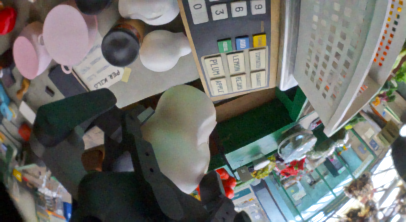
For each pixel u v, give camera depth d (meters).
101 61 0.283
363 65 0.098
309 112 0.733
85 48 0.196
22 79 0.137
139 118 0.087
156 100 1.441
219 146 1.035
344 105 0.132
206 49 0.202
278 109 0.882
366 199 0.935
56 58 0.164
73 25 0.160
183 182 0.102
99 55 0.273
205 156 0.130
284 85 0.253
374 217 0.466
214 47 0.202
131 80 0.351
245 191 4.210
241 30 0.191
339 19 0.117
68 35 0.162
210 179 0.124
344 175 5.626
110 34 0.185
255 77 0.243
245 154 0.805
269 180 5.418
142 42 0.257
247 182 1.270
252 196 4.036
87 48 0.198
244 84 0.249
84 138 1.278
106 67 0.298
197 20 0.170
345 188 1.176
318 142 0.999
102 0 0.150
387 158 3.926
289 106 0.787
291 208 5.104
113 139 0.070
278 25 0.195
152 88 0.394
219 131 0.818
